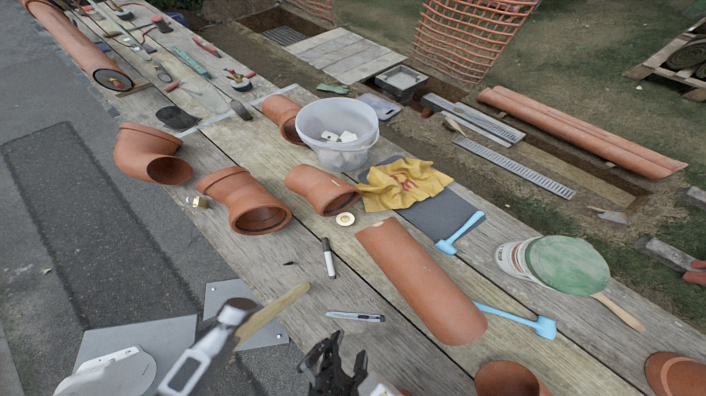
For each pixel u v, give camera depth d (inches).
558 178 56.21
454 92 75.48
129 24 47.59
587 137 55.54
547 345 15.90
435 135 63.61
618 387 14.75
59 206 54.44
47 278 46.39
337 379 9.86
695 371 13.57
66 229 51.54
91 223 52.17
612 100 68.99
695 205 51.48
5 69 81.96
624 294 17.39
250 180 18.62
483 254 19.02
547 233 49.42
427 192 21.61
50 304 44.01
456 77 72.27
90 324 42.24
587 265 14.01
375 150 24.59
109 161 60.85
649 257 46.43
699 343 15.82
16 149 63.40
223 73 38.92
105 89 37.29
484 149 60.94
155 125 33.11
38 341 41.05
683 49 64.00
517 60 79.78
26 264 47.83
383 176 19.65
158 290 44.94
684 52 64.19
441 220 20.45
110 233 50.92
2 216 53.38
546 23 90.98
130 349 21.95
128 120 33.70
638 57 79.28
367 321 16.77
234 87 35.21
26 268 47.43
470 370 15.29
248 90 36.18
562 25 90.16
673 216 50.78
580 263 14.07
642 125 64.03
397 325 16.62
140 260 47.88
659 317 16.62
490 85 73.35
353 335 16.36
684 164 50.55
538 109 61.36
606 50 81.49
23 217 53.17
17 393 37.39
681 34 78.26
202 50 42.44
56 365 39.29
